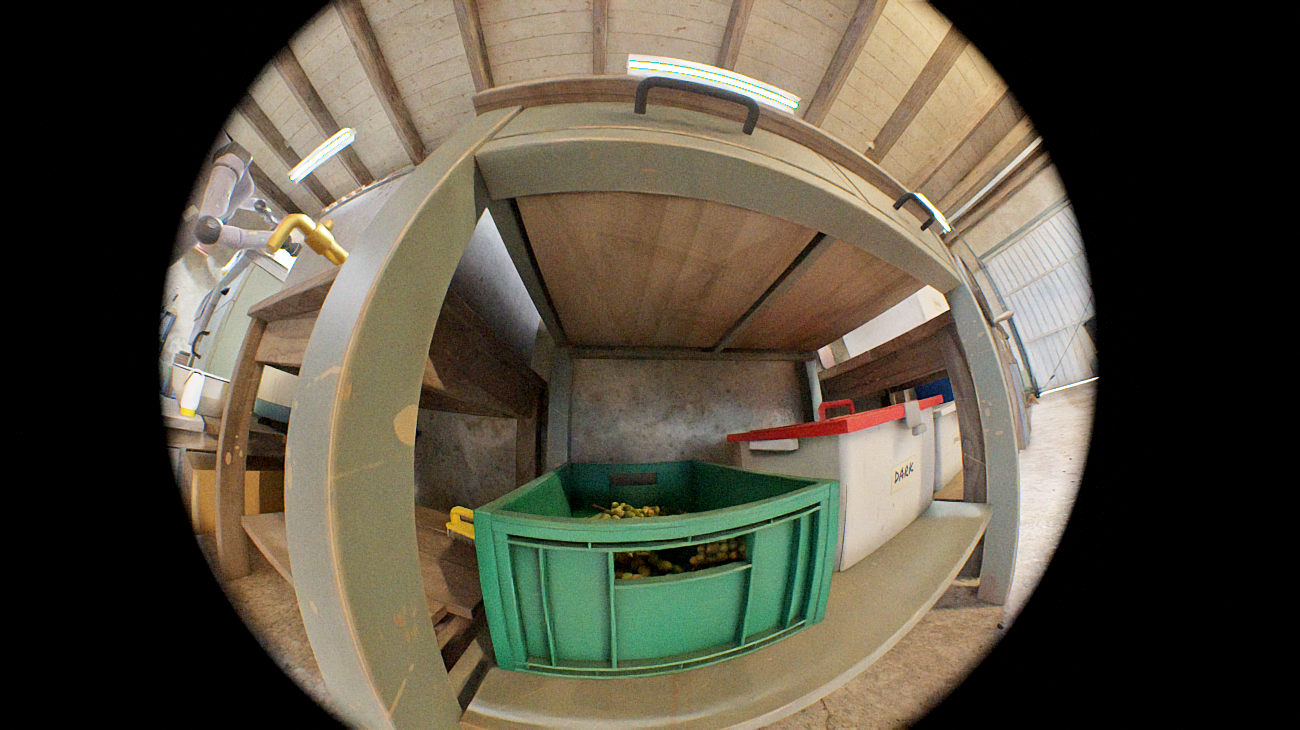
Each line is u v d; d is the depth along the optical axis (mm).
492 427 630
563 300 387
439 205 100
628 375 713
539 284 373
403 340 90
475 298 325
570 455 594
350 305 63
